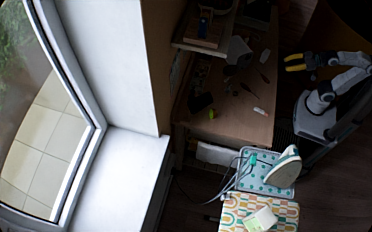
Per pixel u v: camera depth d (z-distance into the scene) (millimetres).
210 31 867
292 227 1017
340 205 1898
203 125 1291
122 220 933
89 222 919
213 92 1395
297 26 3071
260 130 1285
